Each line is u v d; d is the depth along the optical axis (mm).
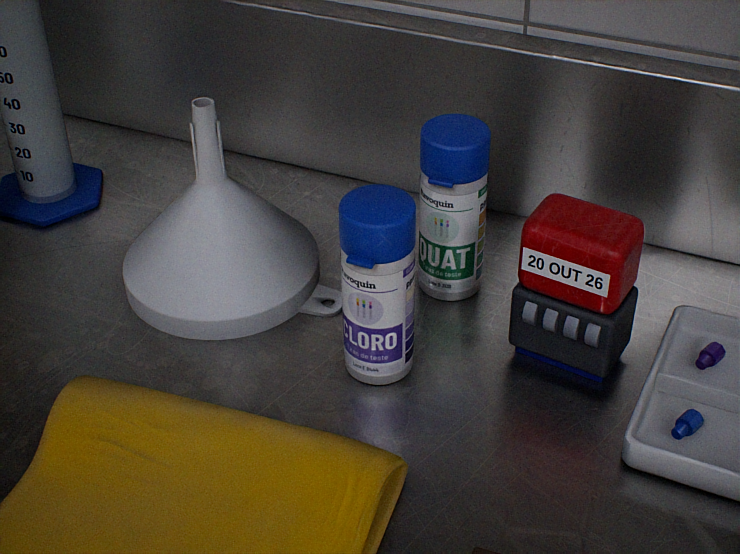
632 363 519
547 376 513
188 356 527
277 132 649
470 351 527
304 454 446
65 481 448
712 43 537
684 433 471
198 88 654
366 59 596
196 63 644
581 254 468
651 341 531
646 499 454
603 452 475
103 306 557
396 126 613
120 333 540
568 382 510
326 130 634
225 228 532
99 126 699
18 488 447
